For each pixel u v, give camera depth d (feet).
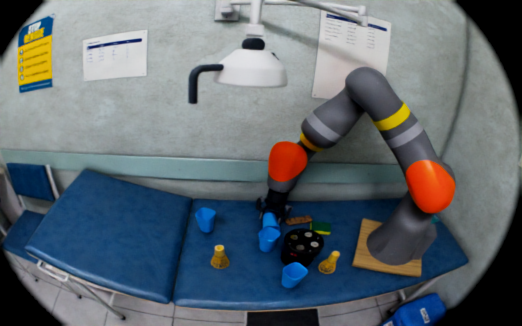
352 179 3.611
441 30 2.270
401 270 2.242
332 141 2.403
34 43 2.169
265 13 2.358
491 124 2.193
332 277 2.329
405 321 2.130
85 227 2.360
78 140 3.158
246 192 3.733
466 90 2.681
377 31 2.414
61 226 2.180
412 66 2.659
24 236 2.772
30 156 3.222
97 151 3.276
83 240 2.175
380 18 2.314
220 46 2.578
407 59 2.609
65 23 2.126
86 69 2.568
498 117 2.017
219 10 2.288
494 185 2.098
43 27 2.055
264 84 1.321
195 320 3.381
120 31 2.355
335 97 2.421
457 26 2.162
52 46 2.286
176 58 2.630
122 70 2.640
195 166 3.404
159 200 3.318
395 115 1.917
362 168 3.504
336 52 2.609
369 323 3.172
